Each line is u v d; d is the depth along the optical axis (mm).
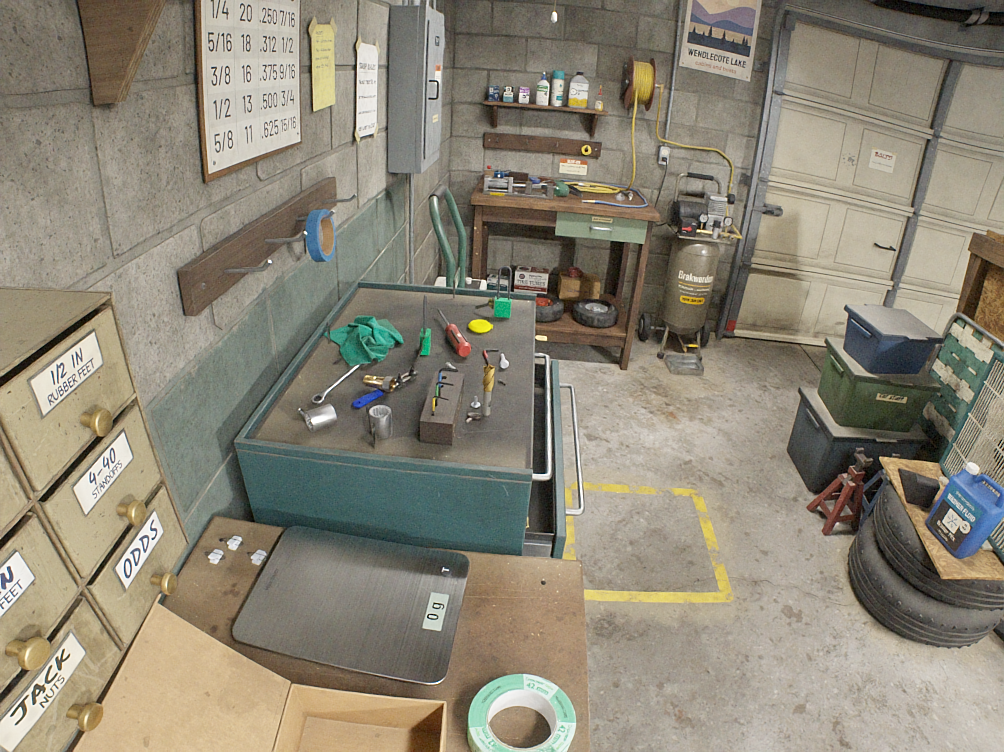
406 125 1733
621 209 2659
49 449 303
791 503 2178
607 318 3013
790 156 2986
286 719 496
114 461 375
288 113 971
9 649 261
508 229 3393
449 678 638
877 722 1278
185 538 491
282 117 948
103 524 361
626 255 3296
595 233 2729
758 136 2896
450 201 1679
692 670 1504
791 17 2503
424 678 608
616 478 2299
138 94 553
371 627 666
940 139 2750
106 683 349
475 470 801
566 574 798
